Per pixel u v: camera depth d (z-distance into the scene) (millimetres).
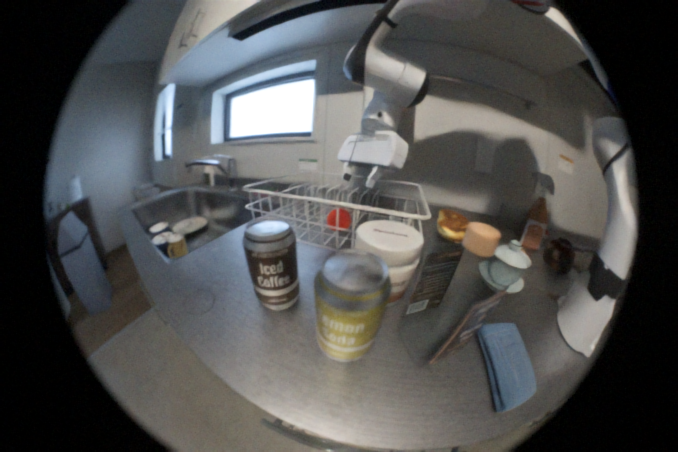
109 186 944
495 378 89
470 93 430
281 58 603
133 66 679
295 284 221
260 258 182
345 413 96
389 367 147
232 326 179
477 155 483
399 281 213
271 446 240
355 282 126
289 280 208
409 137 509
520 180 442
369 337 137
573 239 343
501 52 293
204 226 813
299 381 128
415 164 576
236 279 266
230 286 247
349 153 440
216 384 486
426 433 60
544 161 374
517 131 398
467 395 89
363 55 260
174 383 351
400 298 240
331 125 634
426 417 79
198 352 125
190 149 1009
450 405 85
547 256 280
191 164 560
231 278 265
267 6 264
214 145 877
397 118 378
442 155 534
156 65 1032
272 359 149
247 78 690
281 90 787
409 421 80
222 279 258
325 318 131
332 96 597
